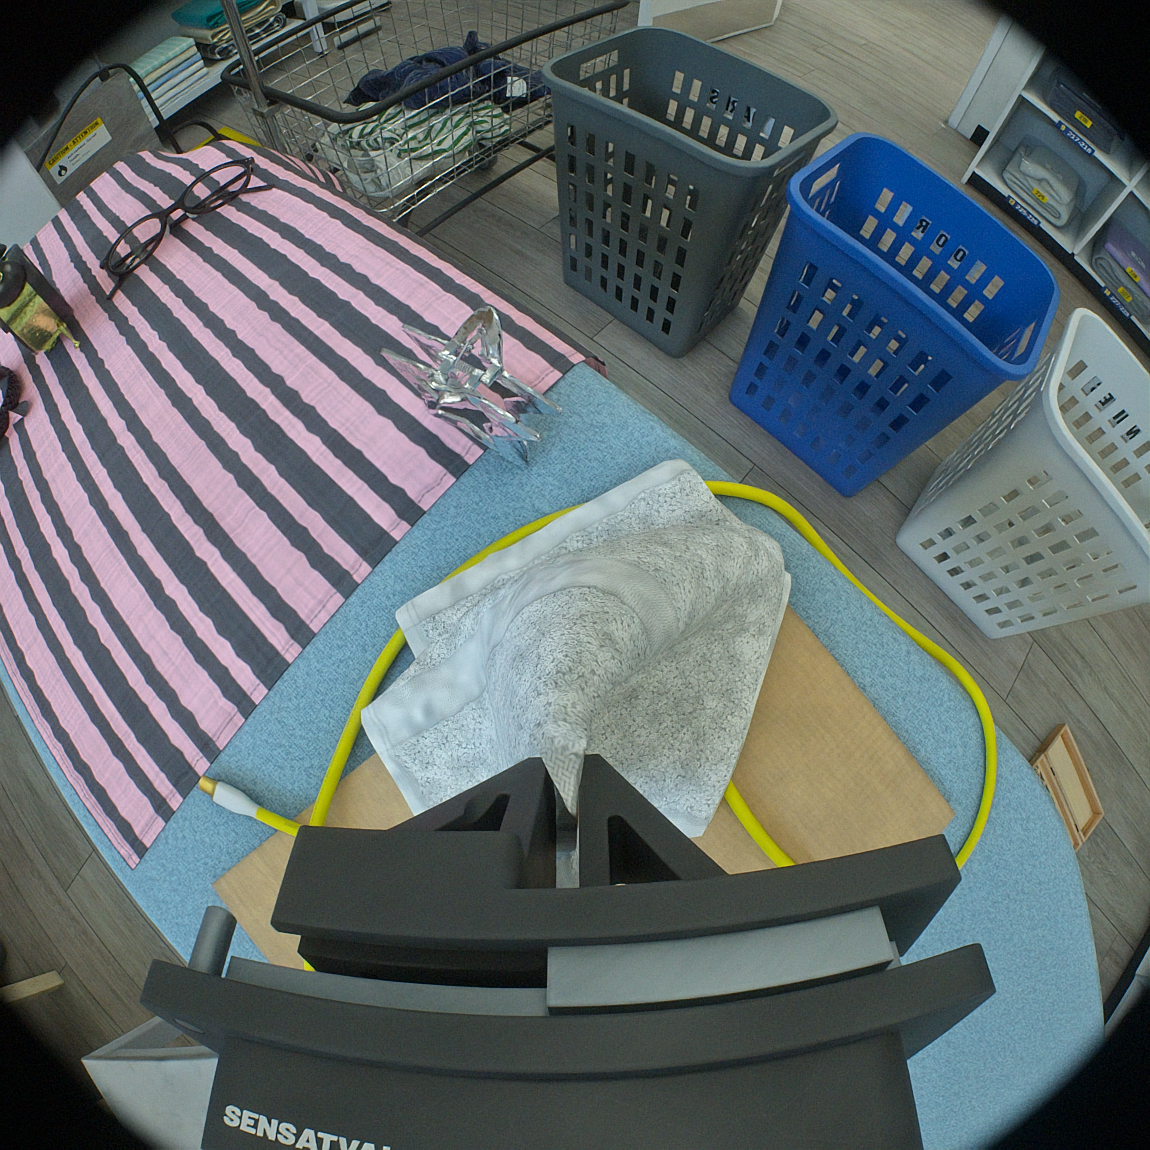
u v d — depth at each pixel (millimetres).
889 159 817
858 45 1878
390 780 259
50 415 306
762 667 252
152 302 328
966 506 955
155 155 399
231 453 300
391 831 78
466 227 1421
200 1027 54
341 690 273
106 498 292
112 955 943
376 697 272
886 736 269
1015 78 1304
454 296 325
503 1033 53
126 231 326
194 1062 341
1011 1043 222
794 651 278
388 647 272
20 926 923
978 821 257
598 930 64
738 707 247
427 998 64
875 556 1227
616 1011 59
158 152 406
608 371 1315
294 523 291
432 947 66
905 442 968
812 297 866
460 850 75
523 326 322
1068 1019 223
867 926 61
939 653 298
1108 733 1131
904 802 261
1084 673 1171
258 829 254
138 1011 909
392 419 306
